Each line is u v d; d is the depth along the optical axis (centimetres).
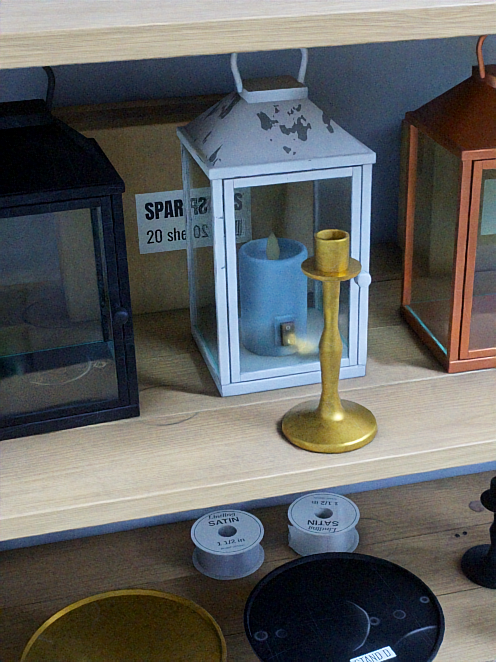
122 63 118.0
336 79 124.9
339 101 126.2
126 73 118.6
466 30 73.7
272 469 87.2
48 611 130.3
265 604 120.8
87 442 91.9
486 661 120.8
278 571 125.7
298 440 90.1
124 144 107.5
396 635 115.6
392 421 93.9
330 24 71.2
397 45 124.9
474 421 93.5
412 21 72.5
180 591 133.1
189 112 111.7
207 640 115.6
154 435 92.7
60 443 91.9
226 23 69.4
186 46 69.5
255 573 136.0
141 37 68.5
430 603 120.2
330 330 88.0
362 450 89.6
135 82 119.3
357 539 141.6
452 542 141.0
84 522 84.0
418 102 128.8
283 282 99.5
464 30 73.7
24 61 67.4
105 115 111.4
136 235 112.2
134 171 109.0
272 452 89.6
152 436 92.6
